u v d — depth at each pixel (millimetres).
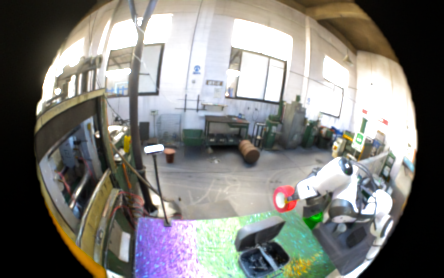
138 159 1507
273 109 4880
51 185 252
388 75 2500
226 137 4415
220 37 3561
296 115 4310
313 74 4388
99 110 868
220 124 4680
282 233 902
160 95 3891
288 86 4653
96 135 1135
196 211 2088
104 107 946
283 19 3525
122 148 1621
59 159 847
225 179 2981
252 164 3663
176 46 3403
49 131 246
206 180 2872
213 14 2973
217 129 4724
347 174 301
